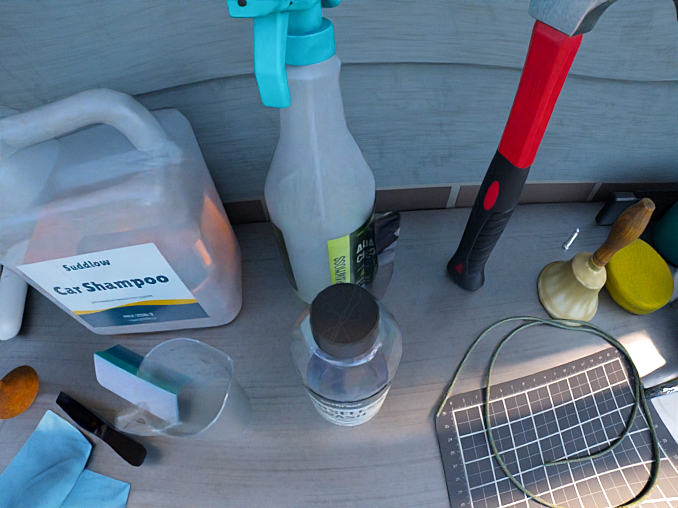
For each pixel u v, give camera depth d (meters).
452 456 0.286
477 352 0.341
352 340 0.160
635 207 0.244
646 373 0.308
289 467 0.289
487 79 0.303
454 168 0.390
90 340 0.355
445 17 0.247
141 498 0.266
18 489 0.262
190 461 0.289
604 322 0.345
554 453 0.275
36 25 0.215
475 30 0.255
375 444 0.299
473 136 0.356
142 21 0.226
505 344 0.343
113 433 0.281
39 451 0.284
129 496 0.266
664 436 0.272
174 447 0.296
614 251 0.282
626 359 0.316
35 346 0.348
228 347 0.353
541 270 0.386
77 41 0.228
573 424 0.288
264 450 0.298
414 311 0.368
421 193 0.419
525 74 0.192
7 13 0.209
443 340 0.350
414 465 0.286
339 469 0.287
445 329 0.356
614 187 0.422
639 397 0.293
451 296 0.375
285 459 0.293
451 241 0.412
